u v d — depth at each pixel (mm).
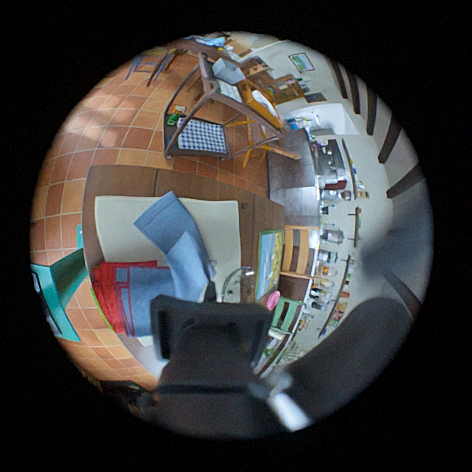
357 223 1089
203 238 278
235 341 59
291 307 831
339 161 959
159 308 65
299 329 1738
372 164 693
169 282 195
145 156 629
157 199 192
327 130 2024
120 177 130
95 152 286
